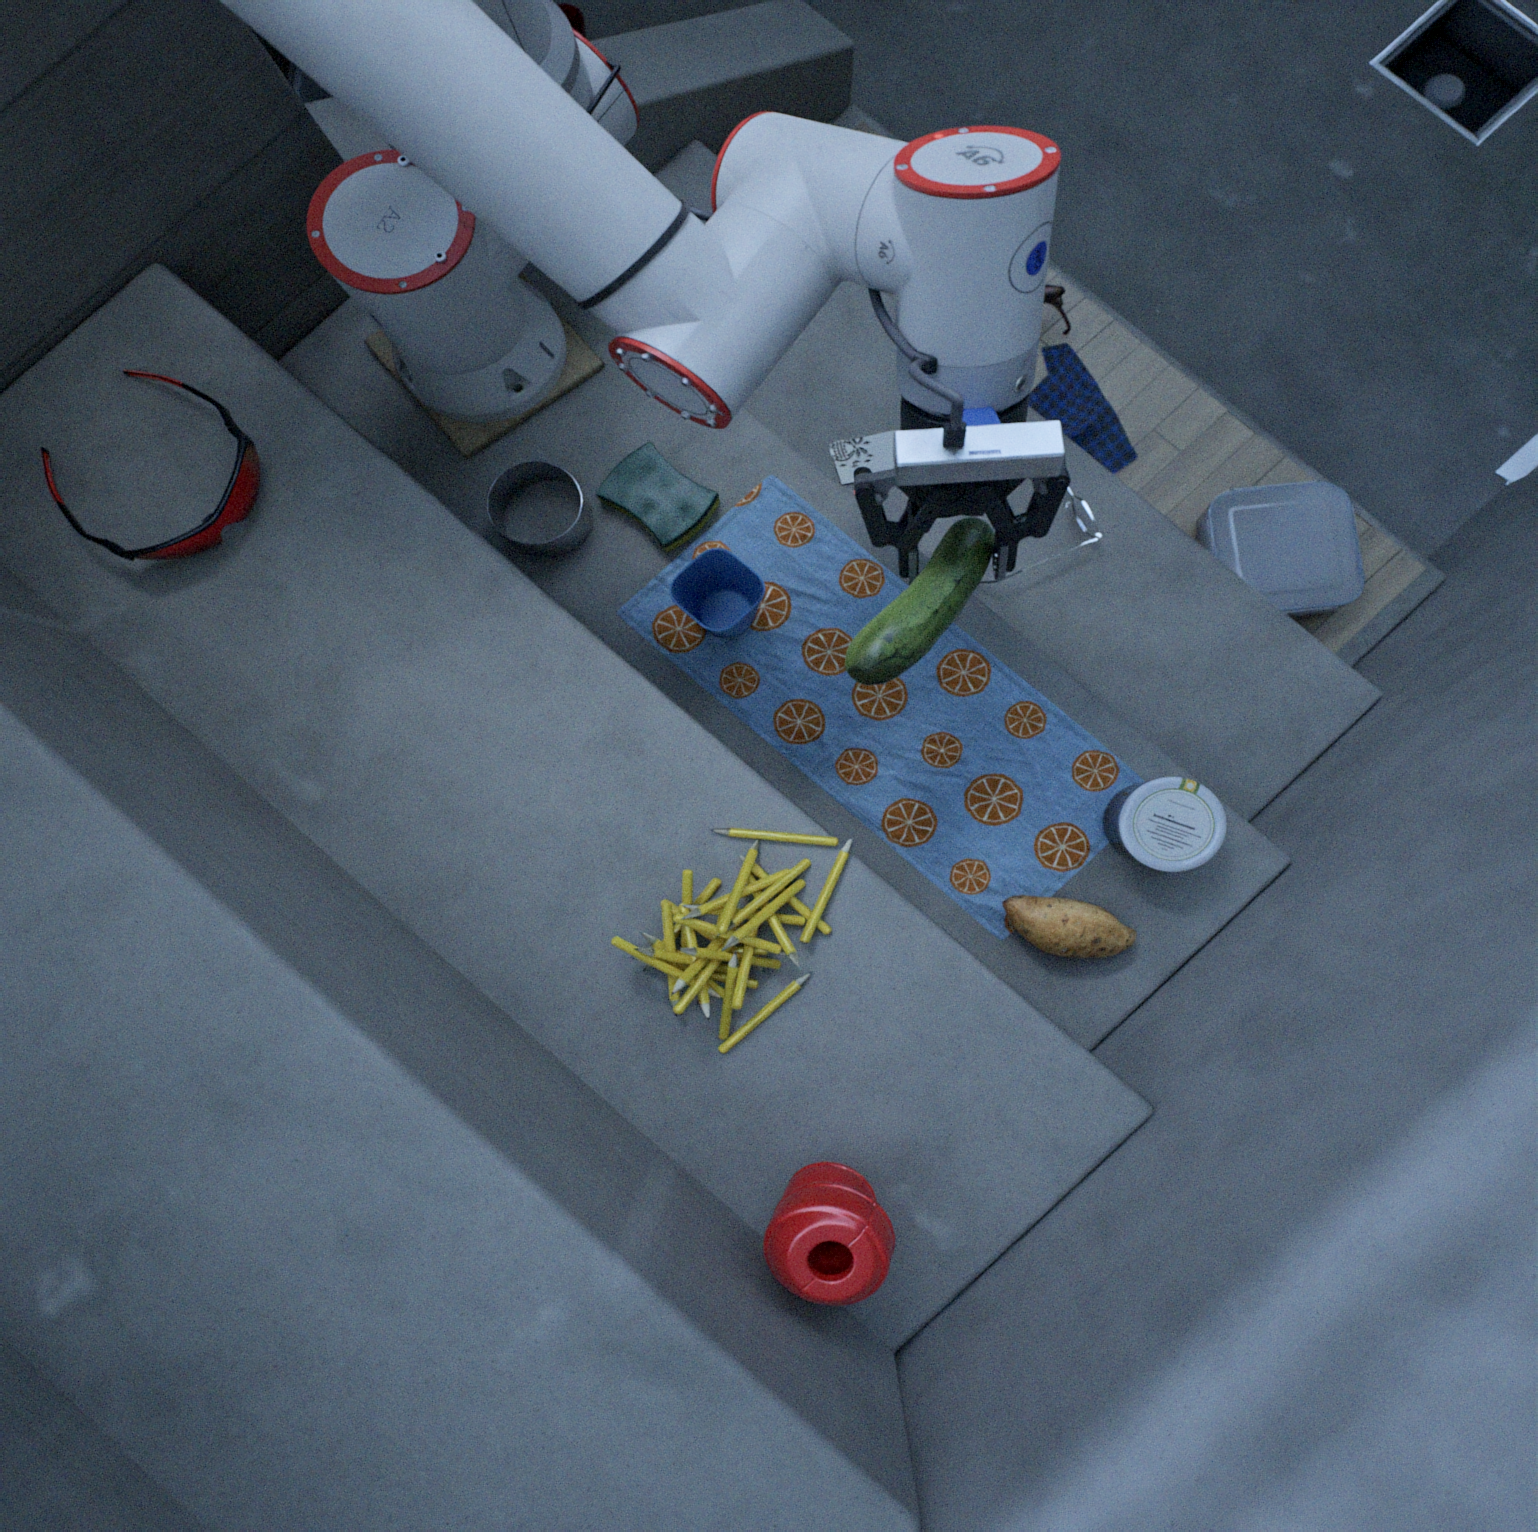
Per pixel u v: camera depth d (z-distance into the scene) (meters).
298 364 0.961
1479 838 0.716
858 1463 0.551
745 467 0.950
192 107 0.716
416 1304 0.552
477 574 0.762
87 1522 0.507
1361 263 1.513
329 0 0.440
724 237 0.558
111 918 0.568
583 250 0.522
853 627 0.937
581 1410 0.547
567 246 0.520
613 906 0.745
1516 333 1.504
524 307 0.869
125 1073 0.562
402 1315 0.552
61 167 0.684
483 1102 0.597
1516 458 1.489
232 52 0.706
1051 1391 0.566
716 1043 0.737
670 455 0.951
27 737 0.577
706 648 0.938
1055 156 0.512
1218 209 1.521
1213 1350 0.500
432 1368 0.550
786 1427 0.546
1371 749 1.016
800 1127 0.732
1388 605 1.297
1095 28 1.543
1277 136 1.528
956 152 0.523
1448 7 1.546
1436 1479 0.368
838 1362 0.640
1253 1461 0.431
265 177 0.802
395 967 0.668
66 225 0.717
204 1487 0.547
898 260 0.545
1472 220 1.516
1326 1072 0.622
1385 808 0.875
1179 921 0.917
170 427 0.773
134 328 0.778
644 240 0.524
